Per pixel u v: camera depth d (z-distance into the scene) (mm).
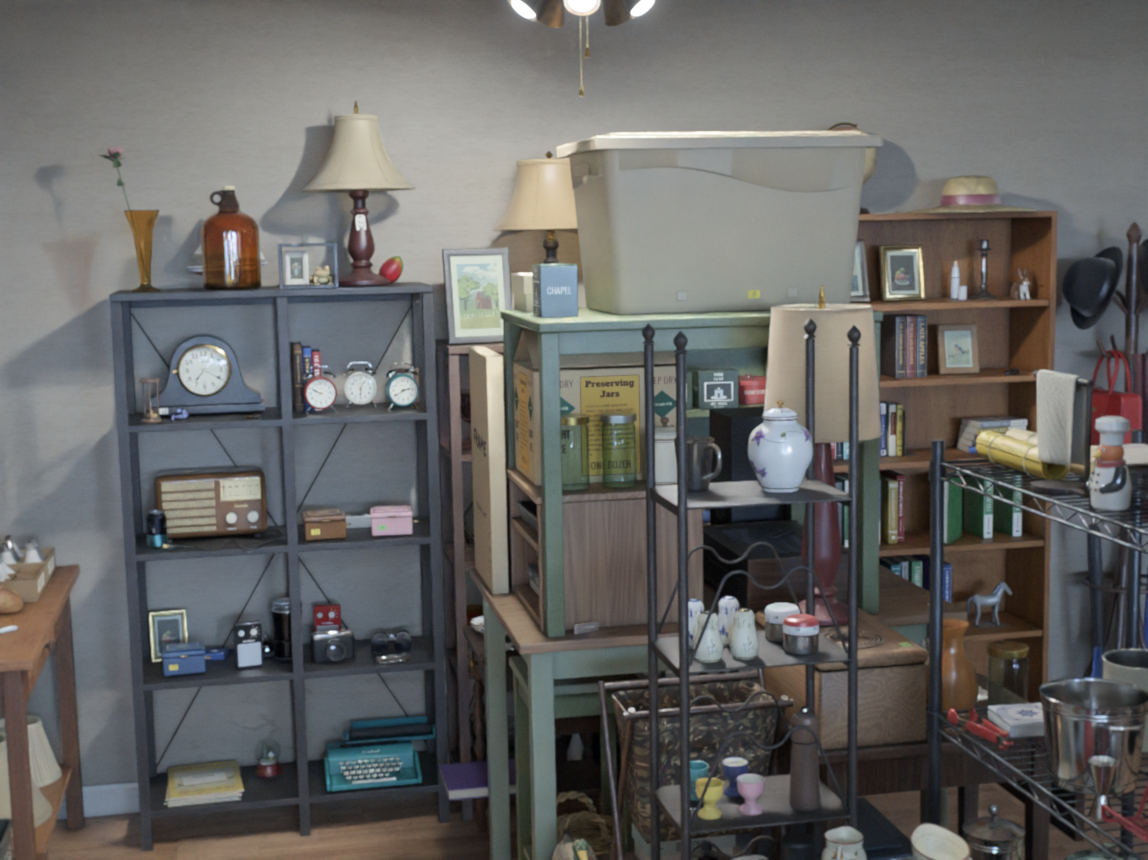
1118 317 5340
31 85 4543
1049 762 2566
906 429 5209
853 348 2603
